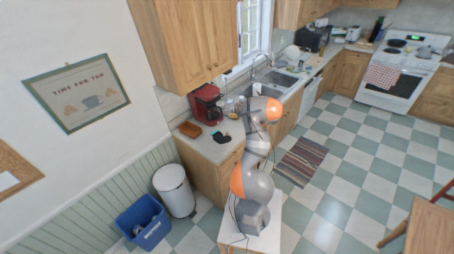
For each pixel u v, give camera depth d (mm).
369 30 3321
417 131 2888
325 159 2621
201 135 1799
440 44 2823
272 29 2525
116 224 1733
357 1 2983
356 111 3322
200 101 1732
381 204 2126
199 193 2369
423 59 2646
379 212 2065
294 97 2446
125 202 1826
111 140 1475
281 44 2858
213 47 1447
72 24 1045
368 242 1866
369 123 3083
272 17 2399
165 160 2006
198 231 2043
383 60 2887
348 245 1858
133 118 1540
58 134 1200
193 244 1953
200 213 2184
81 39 1099
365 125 3055
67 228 1492
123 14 1205
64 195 1375
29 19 923
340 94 3708
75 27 1060
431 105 2857
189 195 2026
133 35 1297
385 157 2581
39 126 1114
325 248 1852
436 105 2822
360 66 3187
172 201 1889
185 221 2129
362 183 2326
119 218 1787
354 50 3117
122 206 1818
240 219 1256
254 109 1018
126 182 1742
